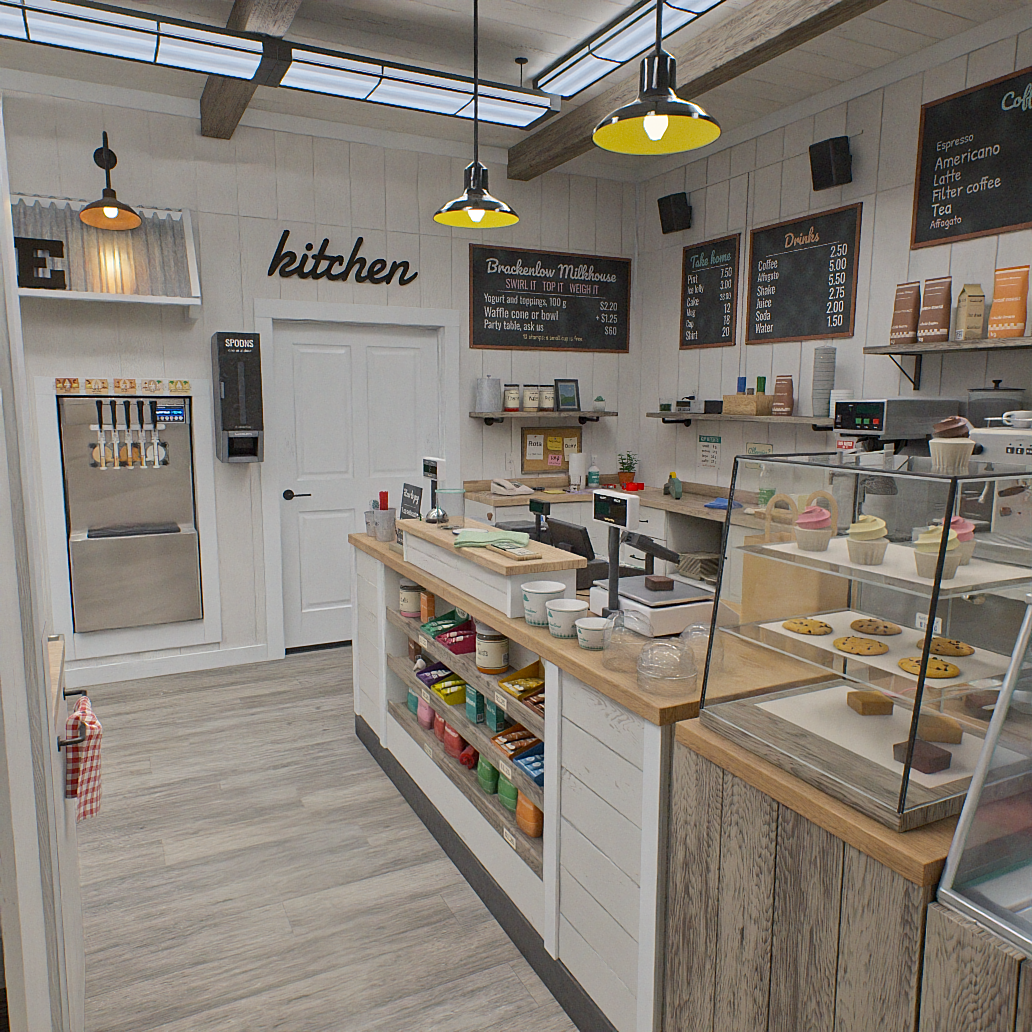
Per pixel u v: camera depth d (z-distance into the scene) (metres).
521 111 3.633
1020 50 3.216
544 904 2.136
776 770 1.355
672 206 4.867
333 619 4.974
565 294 5.307
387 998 2.097
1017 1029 0.995
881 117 3.781
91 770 1.806
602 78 3.728
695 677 1.769
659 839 1.644
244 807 3.057
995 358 3.368
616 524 2.065
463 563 2.512
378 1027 2.003
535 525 2.786
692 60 3.456
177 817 2.985
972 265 3.432
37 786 1.447
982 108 3.349
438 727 2.924
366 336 4.840
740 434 4.721
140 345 4.243
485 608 2.333
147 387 4.260
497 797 2.517
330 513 4.889
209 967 2.210
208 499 4.473
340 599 4.980
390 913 2.437
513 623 2.180
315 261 4.561
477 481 5.182
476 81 2.955
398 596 3.230
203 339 4.380
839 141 3.821
